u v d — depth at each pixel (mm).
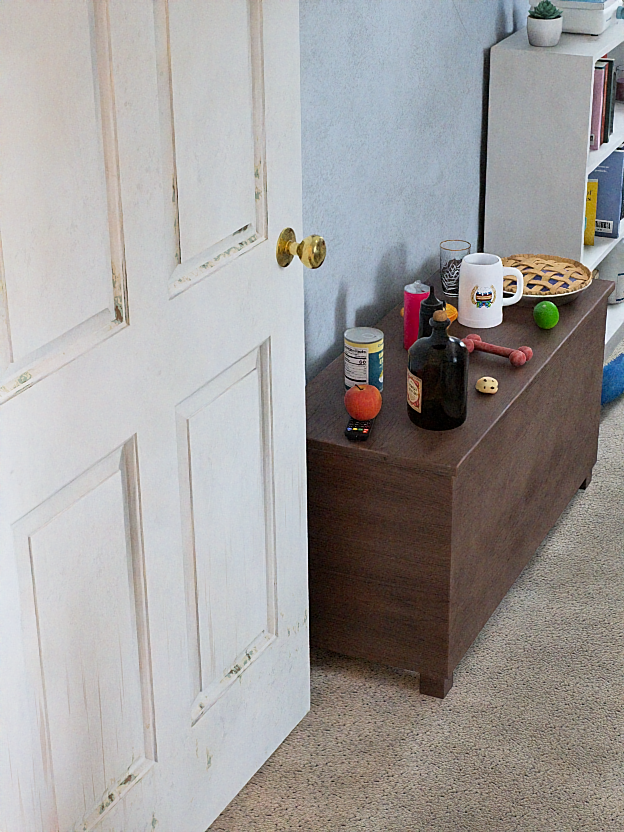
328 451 2935
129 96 2110
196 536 2503
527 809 2774
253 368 2579
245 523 2645
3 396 1993
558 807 2778
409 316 3255
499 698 3066
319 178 3169
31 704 2193
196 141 2286
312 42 3037
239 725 2760
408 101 3523
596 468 3915
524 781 2842
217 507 2547
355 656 3106
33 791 2214
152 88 2155
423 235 3749
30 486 2072
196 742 2627
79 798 2333
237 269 2456
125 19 2070
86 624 2262
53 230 2019
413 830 2728
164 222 2244
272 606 2804
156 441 2335
